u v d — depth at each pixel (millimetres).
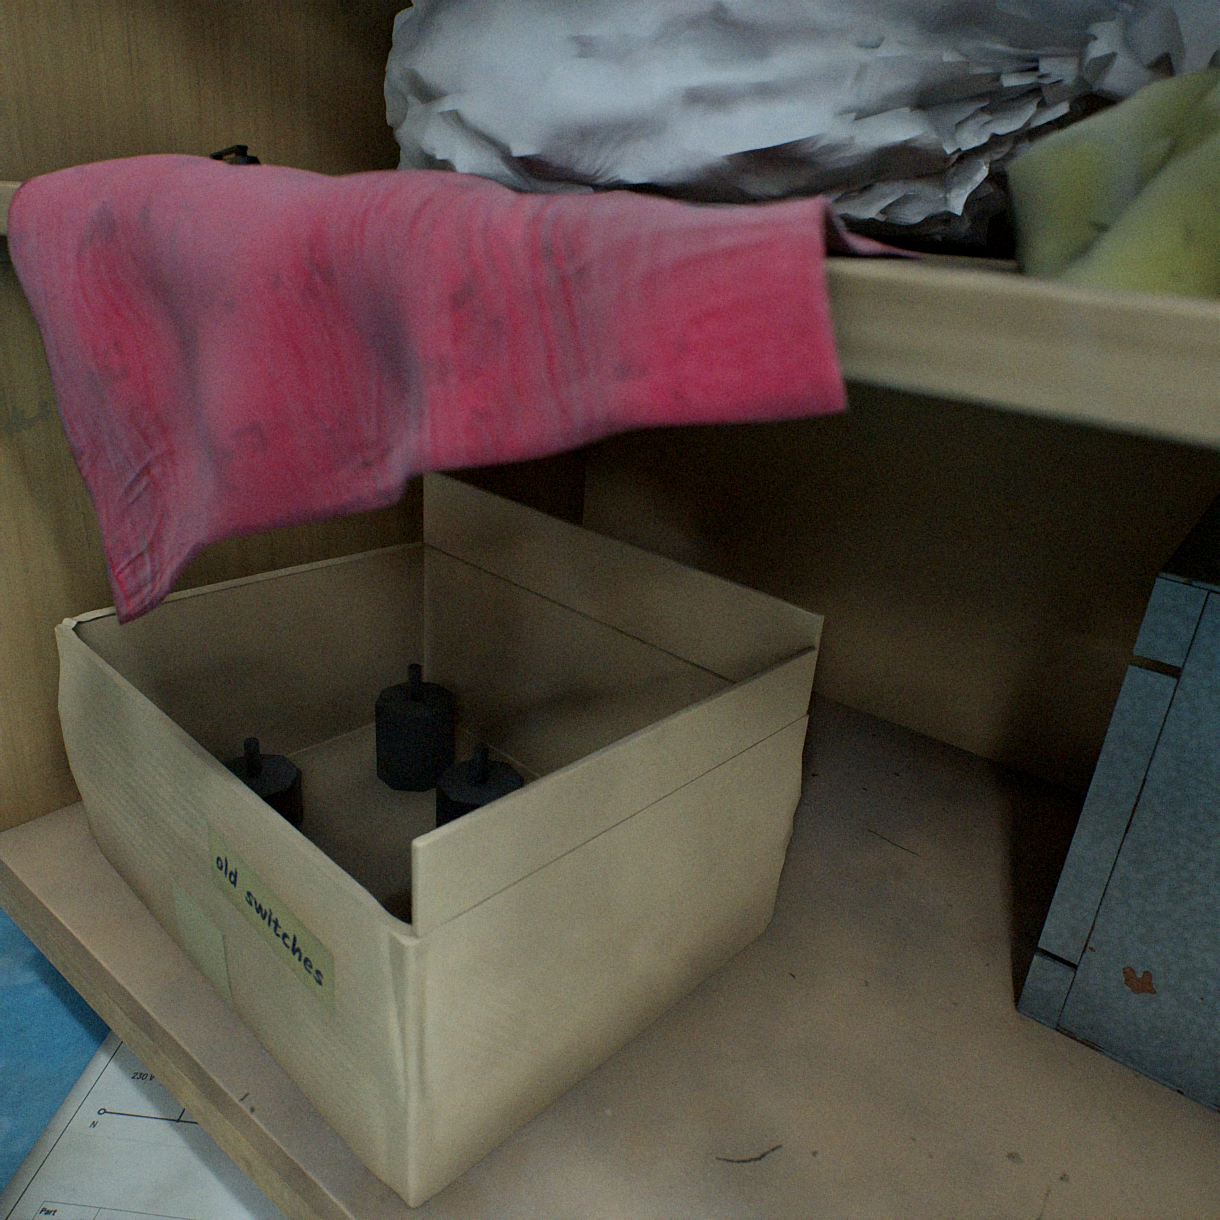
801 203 161
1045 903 525
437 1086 314
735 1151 369
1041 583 616
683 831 387
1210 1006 391
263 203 228
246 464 245
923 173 384
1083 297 133
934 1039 429
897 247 461
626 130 352
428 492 607
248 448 243
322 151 542
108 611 486
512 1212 339
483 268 188
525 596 565
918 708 694
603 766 333
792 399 153
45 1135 487
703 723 375
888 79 347
